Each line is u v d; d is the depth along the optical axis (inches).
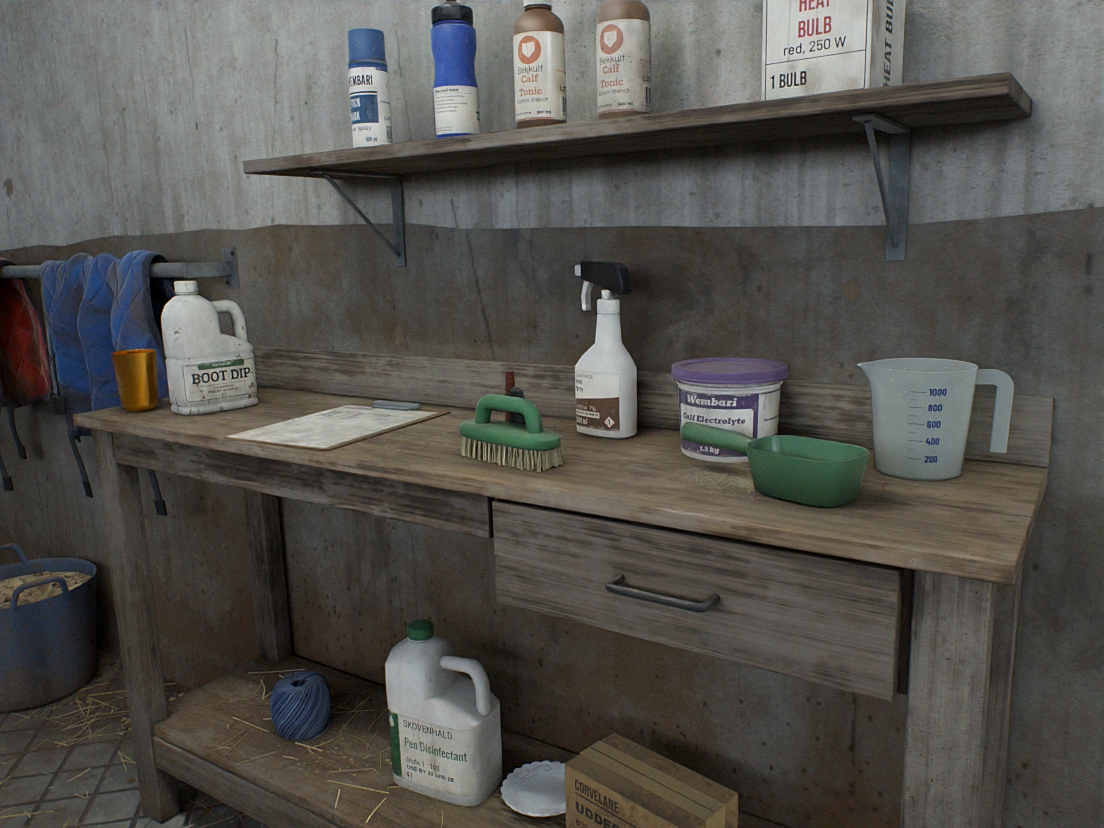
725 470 44.03
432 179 62.00
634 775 51.37
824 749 52.92
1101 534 42.74
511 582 43.92
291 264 71.60
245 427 58.14
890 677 33.97
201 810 71.59
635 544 39.42
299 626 79.57
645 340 54.76
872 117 37.94
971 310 44.18
